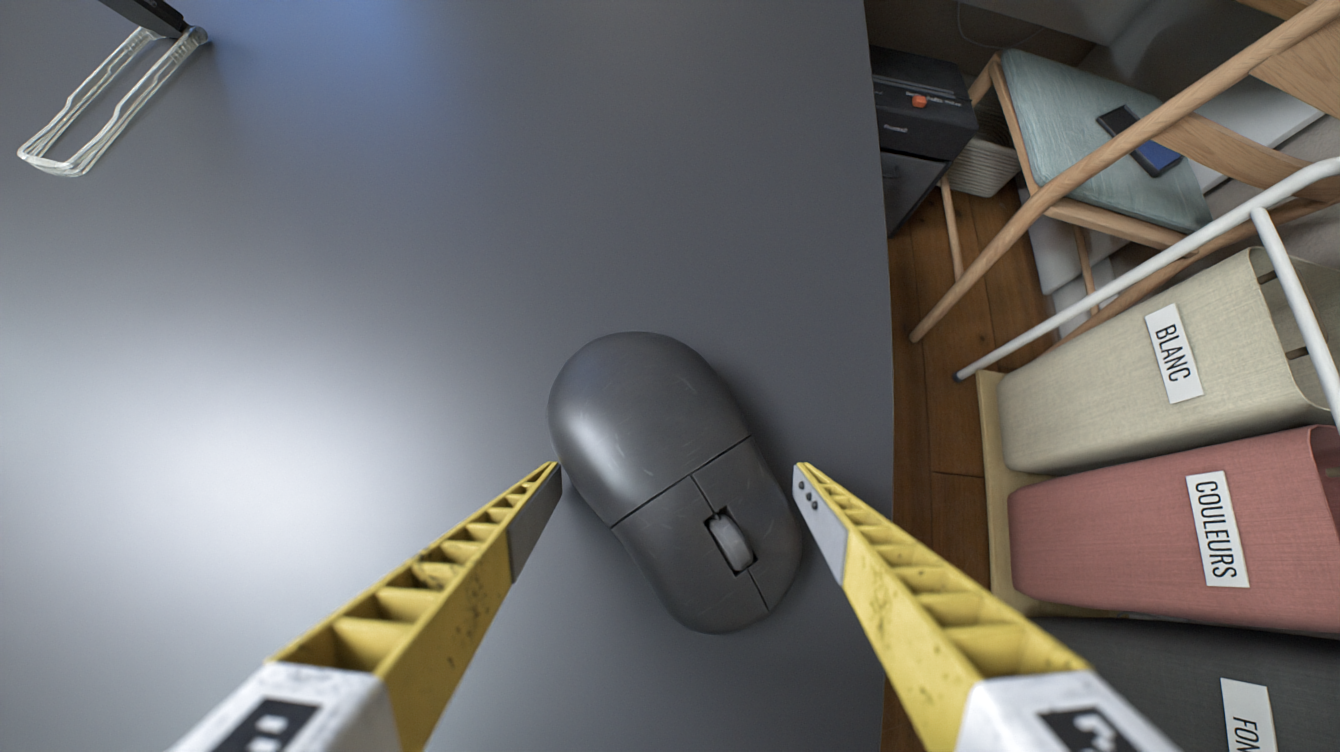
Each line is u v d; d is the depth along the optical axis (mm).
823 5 299
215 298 190
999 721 52
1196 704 452
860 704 156
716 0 290
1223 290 500
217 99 233
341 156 223
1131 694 530
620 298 205
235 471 166
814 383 198
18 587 142
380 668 62
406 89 242
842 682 158
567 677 153
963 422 997
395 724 62
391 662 63
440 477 173
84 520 153
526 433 182
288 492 166
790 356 202
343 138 227
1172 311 560
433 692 73
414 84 243
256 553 157
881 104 802
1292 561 395
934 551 895
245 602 151
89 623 142
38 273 187
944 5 1031
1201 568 482
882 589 90
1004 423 894
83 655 138
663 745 148
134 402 171
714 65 265
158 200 206
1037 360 827
